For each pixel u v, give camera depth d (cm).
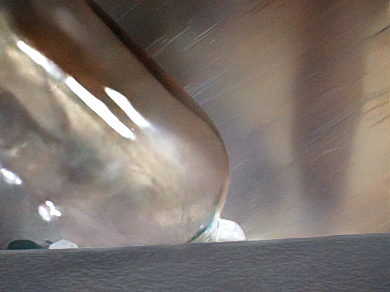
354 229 15.3
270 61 13.4
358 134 14.1
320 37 13.1
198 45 13.3
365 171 14.5
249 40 13.2
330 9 12.8
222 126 14.1
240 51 13.3
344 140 14.2
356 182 14.7
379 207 15.0
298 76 13.5
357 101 13.7
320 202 15.0
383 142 14.2
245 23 13.0
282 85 13.6
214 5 12.9
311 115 13.9
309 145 14.3
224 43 13.3
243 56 13.4
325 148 14.3
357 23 12.9
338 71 13.4
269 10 12.9
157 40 13.3
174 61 13.5
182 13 13.0
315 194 14.9
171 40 13.3
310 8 12.8
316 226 15.3
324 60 13.3
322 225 15.3
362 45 13.1
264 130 14.1
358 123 14.0
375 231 15.3
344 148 14.3
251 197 15.0
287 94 13.7
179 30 13.2
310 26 13.0
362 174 14.6
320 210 15.1
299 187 14.8
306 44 13.2
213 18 13.0
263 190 14.9
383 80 13.5
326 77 13.5
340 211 15.1
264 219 15.2
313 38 13.1
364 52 13.2
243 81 13.6
